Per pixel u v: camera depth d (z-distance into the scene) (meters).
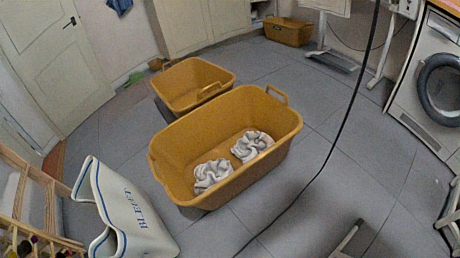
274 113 0.783
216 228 0.682
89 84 1.113
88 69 1.014
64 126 1.084
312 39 1.727
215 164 0.807
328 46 1.572
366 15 1.032
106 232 0.364
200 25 1.354
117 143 1.010
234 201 0.749
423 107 0.696
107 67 1.290
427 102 0.654
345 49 1.491
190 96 1.198
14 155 0.278
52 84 0.750
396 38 0.954
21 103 0.536
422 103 0.687
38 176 0.473
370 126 0.946
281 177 0.801
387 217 0.628
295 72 1.310
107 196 0.442
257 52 1.575
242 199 0.752
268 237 0.650
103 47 1.107
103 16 0.870
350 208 0.684
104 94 1.315
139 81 1.506
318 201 0.720
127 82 1.532
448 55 0.384
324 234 0.634
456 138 0.564
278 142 0.601
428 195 0.638
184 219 0.707
